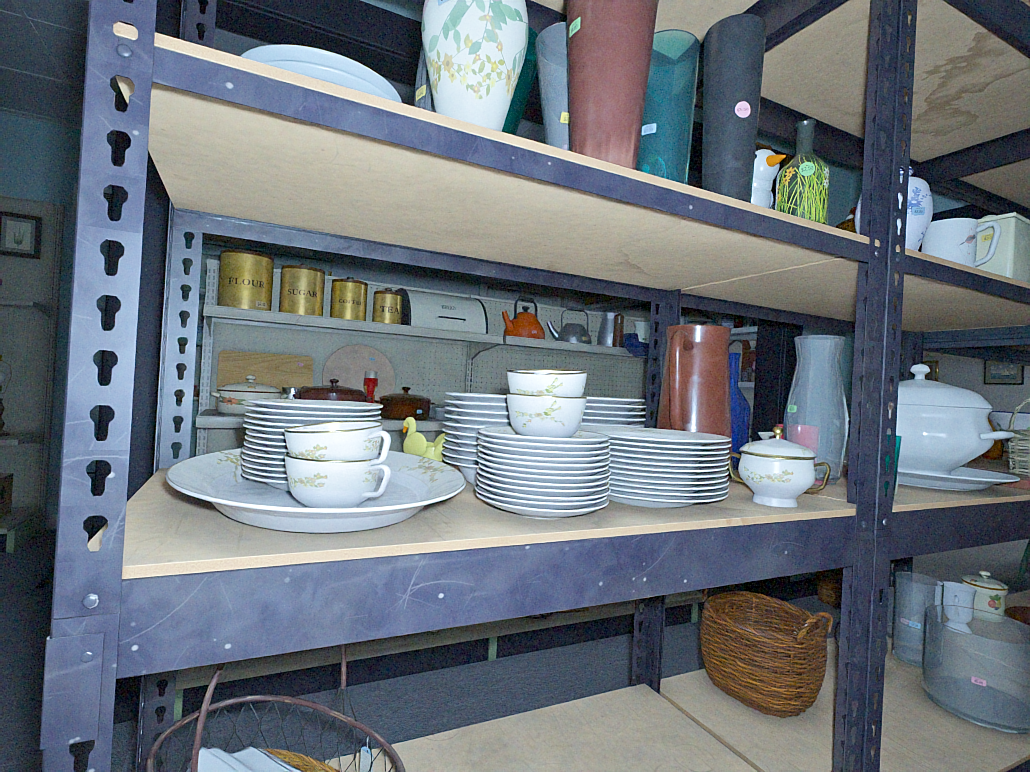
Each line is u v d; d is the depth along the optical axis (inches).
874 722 42.11
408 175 23.58
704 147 26.88
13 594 99.73
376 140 20.33
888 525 30.84
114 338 14.76
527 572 20.63
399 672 78.03
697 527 24.48
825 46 42.60
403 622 18.53
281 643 16.83
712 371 35.90
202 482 21.98
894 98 30.64
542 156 20.61
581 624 91.80
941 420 38.75
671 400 34.87
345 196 26.72
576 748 37.10
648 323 107.55
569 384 22.92
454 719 69.58
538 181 23.45
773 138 114.31
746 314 50.65
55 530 139.50
